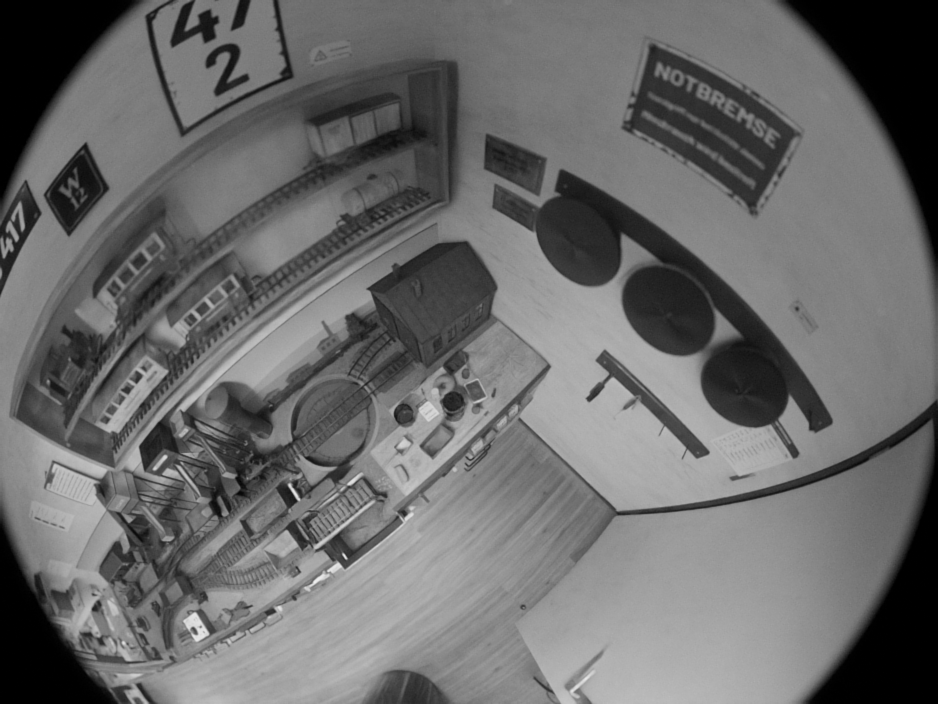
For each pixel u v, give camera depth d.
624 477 1.402
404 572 1.585
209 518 0.897
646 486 1.274
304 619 1.361
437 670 1.247
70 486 0.348
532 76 0.500
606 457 1.434
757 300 0.445
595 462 1.566
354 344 1.343
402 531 1.711
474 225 1.100
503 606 1.480
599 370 1.083
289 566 0.863
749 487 0.691
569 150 0.603
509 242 1.021
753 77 0.153
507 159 0.755
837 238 0.194
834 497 0.279
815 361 0.352
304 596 1.244
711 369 0.564
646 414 1.001
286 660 1.161
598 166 0.579
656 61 0.280
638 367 0.905
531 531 1.712
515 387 1.252
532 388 1.322
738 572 0.483
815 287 0.293
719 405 0.593
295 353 1.132
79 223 0.211
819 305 0.298
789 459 0.500
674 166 0.434
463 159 0.888
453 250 1.128
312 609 1.408
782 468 0.534
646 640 0.571
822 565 0.189
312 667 1.168
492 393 1.201
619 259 0.615
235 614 0.735
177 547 0.825
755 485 0.662
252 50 0.291
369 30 0.427
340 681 1.138
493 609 1.472
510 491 1.836
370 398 1.217
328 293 1.063
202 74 0.252
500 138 0.720
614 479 1.504
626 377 0.956
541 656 0.906
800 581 0.229
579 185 0.641
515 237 0.981
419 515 1.762
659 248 0.584
